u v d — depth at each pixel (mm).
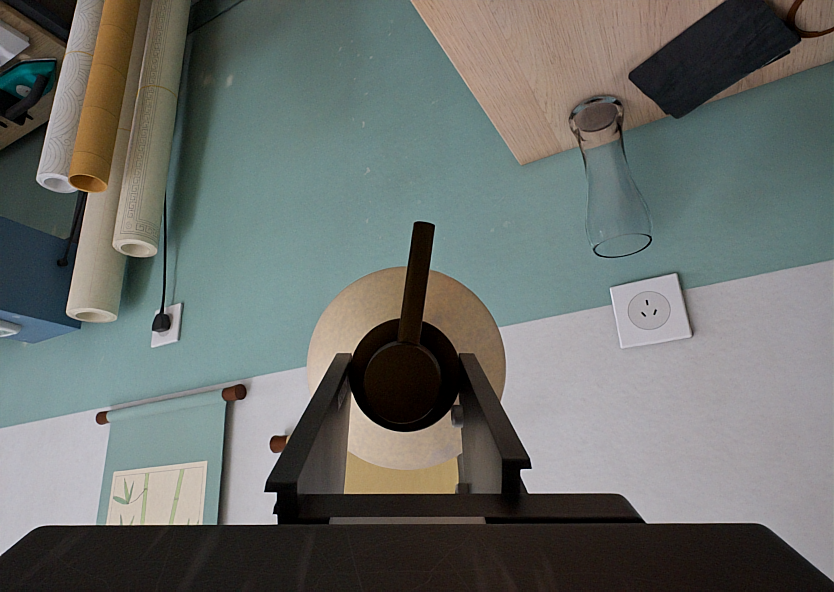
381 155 1013
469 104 945
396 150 998
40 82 1449
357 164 1037
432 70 1012
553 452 708
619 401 687
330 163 1074
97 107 1131
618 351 705
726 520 597
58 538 67
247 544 66
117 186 1264
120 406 1178
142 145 1209
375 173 1007
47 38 1402
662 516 628
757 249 659
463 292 182
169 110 1278
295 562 63
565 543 67
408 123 1003
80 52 1256
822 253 625
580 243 772
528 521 80
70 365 1317
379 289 179
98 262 1187
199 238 1213
